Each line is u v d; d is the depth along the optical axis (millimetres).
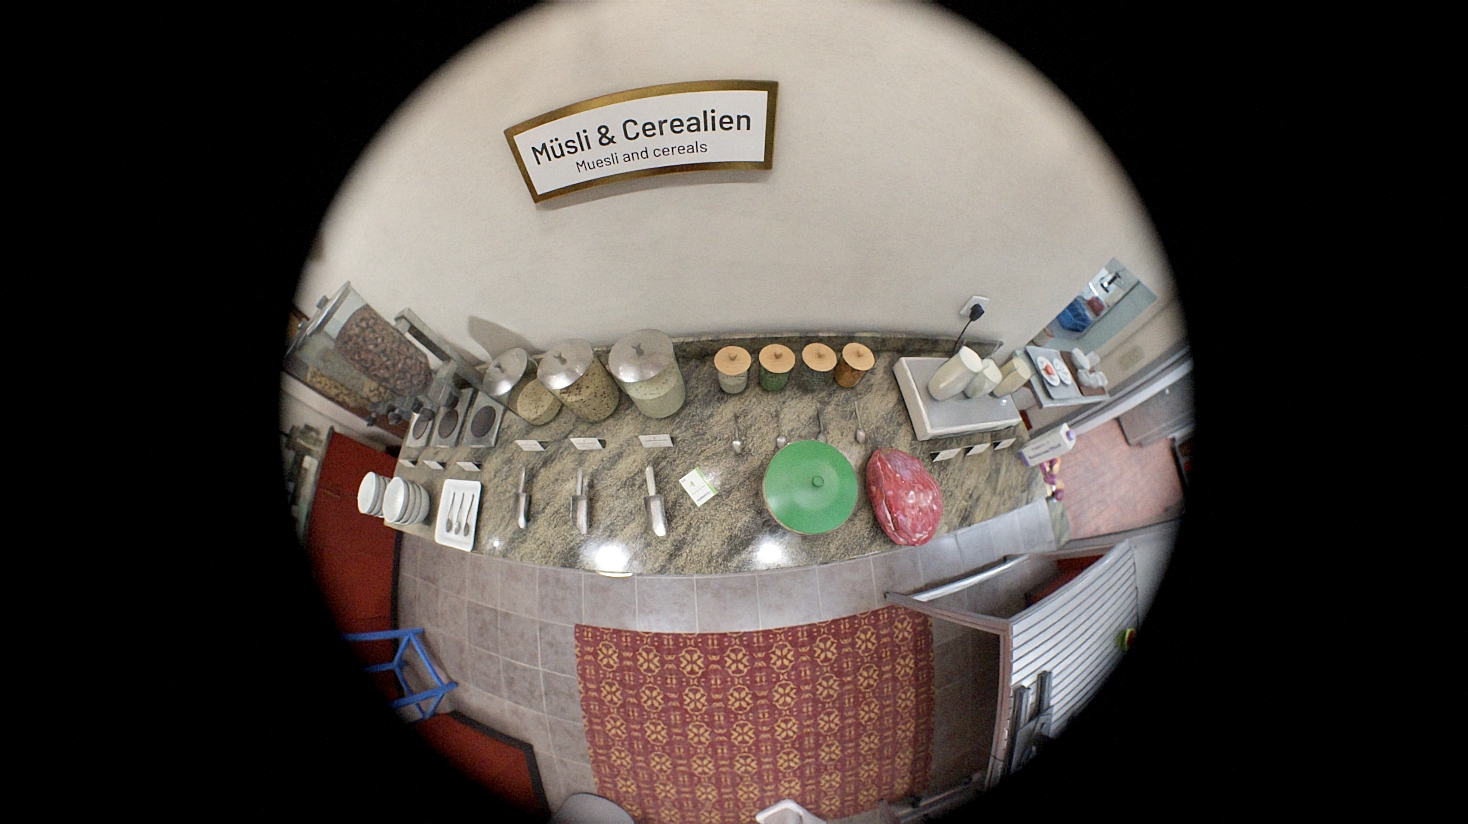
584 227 443
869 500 633
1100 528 1189
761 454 691
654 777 711
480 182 289
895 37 147
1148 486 1242
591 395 630
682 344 765
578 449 690
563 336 724
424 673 745
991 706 766
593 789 603
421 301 465
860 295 671
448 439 677
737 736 879
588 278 560
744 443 704
